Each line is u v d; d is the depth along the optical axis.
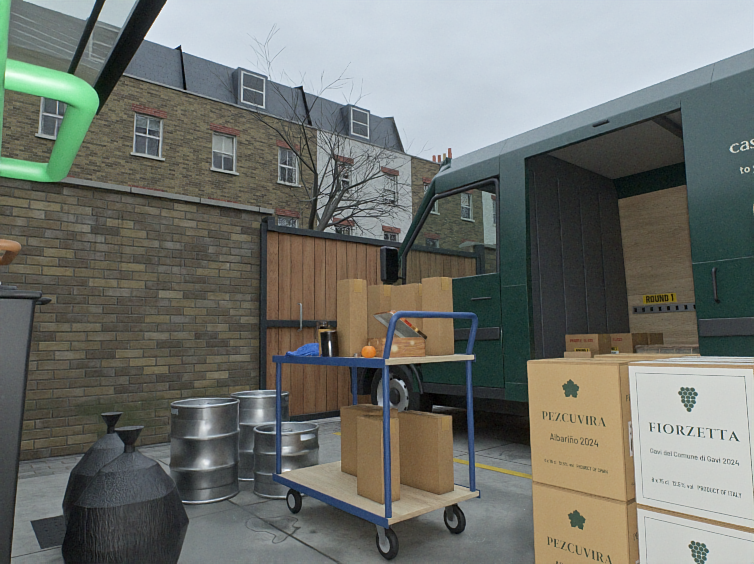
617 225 4.966
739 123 2.584
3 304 1.546
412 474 2.375
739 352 2.499
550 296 4.089
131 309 4.413
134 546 1.741
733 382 1.062
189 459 2.785
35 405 3.899
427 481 2.300
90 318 4.201
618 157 4.368
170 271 4.659
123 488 1.796
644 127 3.732
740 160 2.564
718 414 1.080
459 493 2.263
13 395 1.550
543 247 4.092
